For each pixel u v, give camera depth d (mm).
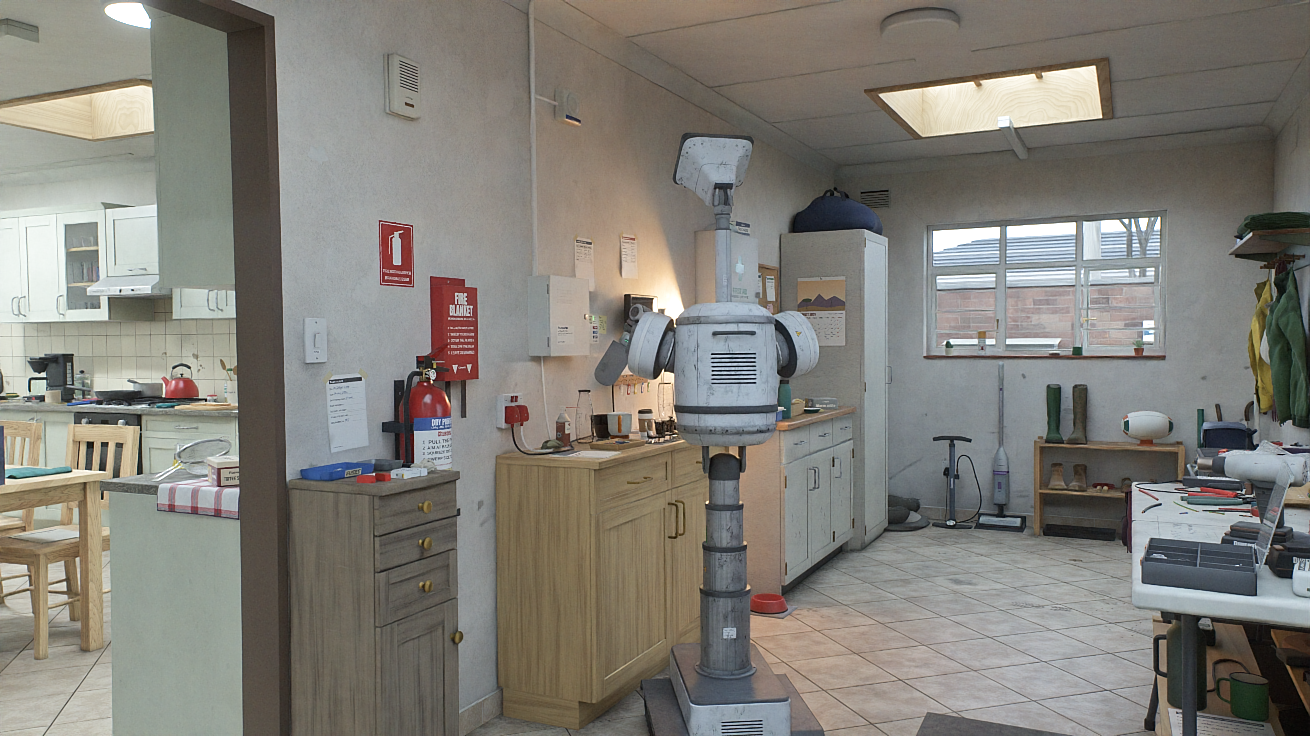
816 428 5169
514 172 3439
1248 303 6041
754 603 4565
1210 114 5604
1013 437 6663
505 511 3314
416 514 2505
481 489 3276
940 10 3702
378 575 2386
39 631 4035
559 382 3720
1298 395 4660
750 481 4756
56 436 6340
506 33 3392
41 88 4833
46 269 6692
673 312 4650
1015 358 6640
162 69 2654
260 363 2494
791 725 2912
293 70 2536
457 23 3146
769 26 3903
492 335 3326
